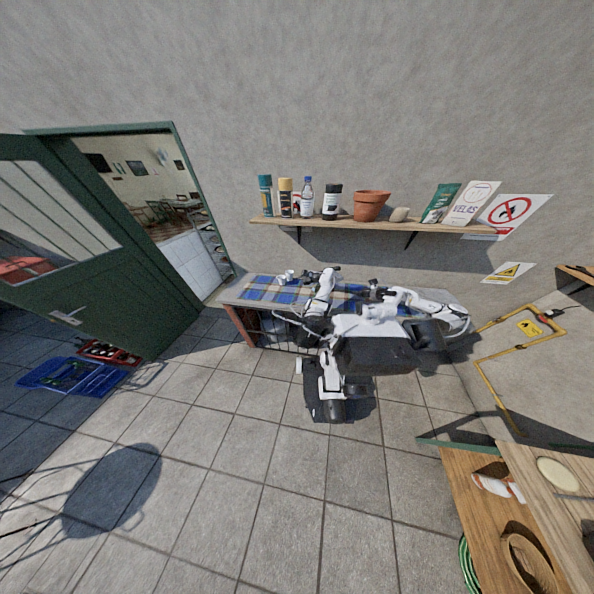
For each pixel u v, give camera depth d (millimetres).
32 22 605
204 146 810
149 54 617
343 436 1330
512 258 984
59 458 1251
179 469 1198
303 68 583
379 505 1063
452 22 478
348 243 1090
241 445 1295
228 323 2274
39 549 956
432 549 941
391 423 1392
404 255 1089
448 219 765
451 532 983
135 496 1104
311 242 1132
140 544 965
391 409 1470
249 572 895
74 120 816
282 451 1266
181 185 6599
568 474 654
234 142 778
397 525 1004
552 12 445
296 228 1067
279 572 894
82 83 708
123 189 4889
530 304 1181
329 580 875
